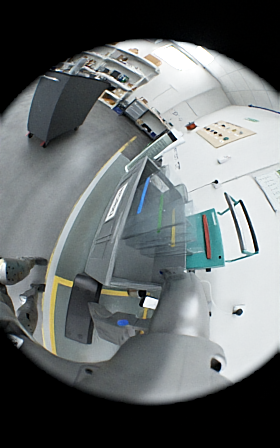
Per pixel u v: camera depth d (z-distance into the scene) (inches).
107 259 4.49
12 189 13.06
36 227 21.42
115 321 2.13
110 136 60.57
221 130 39.42
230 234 21.10
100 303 6.54
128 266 9.53
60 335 2.46
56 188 29.53
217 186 28.89
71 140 35.53
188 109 76.51
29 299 6.87
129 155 72.00
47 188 26.33
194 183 38.75
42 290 15.91
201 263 13.61
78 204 7.76
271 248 11.41
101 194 9.89
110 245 4.93
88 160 43.52
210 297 17.13
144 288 5.16
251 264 14.05
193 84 37.77
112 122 66.94
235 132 30.03
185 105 72.10
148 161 10.20
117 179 12.08
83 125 41.98
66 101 10.70
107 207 9.40
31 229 19.68
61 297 4.45
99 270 4.64
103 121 57.86
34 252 18.94
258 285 10.50
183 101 67.24
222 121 42.78
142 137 103.21
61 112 14.13
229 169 28.28
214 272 19.82
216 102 52.38
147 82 46.49
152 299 10.16
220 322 11.72
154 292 11.46
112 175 11.60
